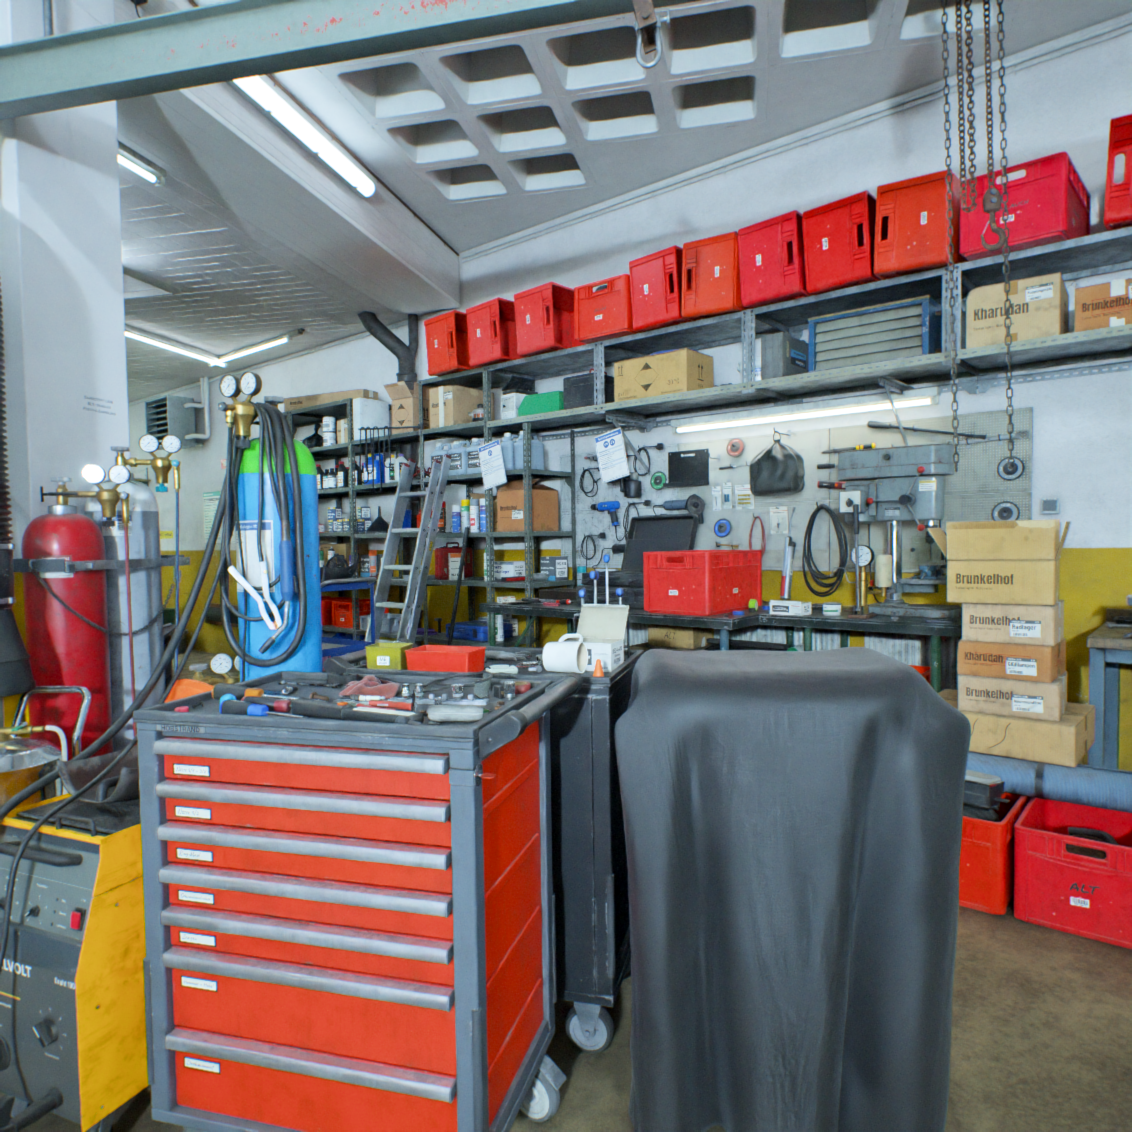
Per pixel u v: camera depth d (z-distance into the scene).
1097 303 3.226
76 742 2.272
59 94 2.248
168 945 1.540
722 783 1.540
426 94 4.195
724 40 3.828
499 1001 1.497
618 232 5.311
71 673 2.463
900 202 3.553
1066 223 3.168
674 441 5.099
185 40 2.175
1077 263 3.525
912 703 1.538
